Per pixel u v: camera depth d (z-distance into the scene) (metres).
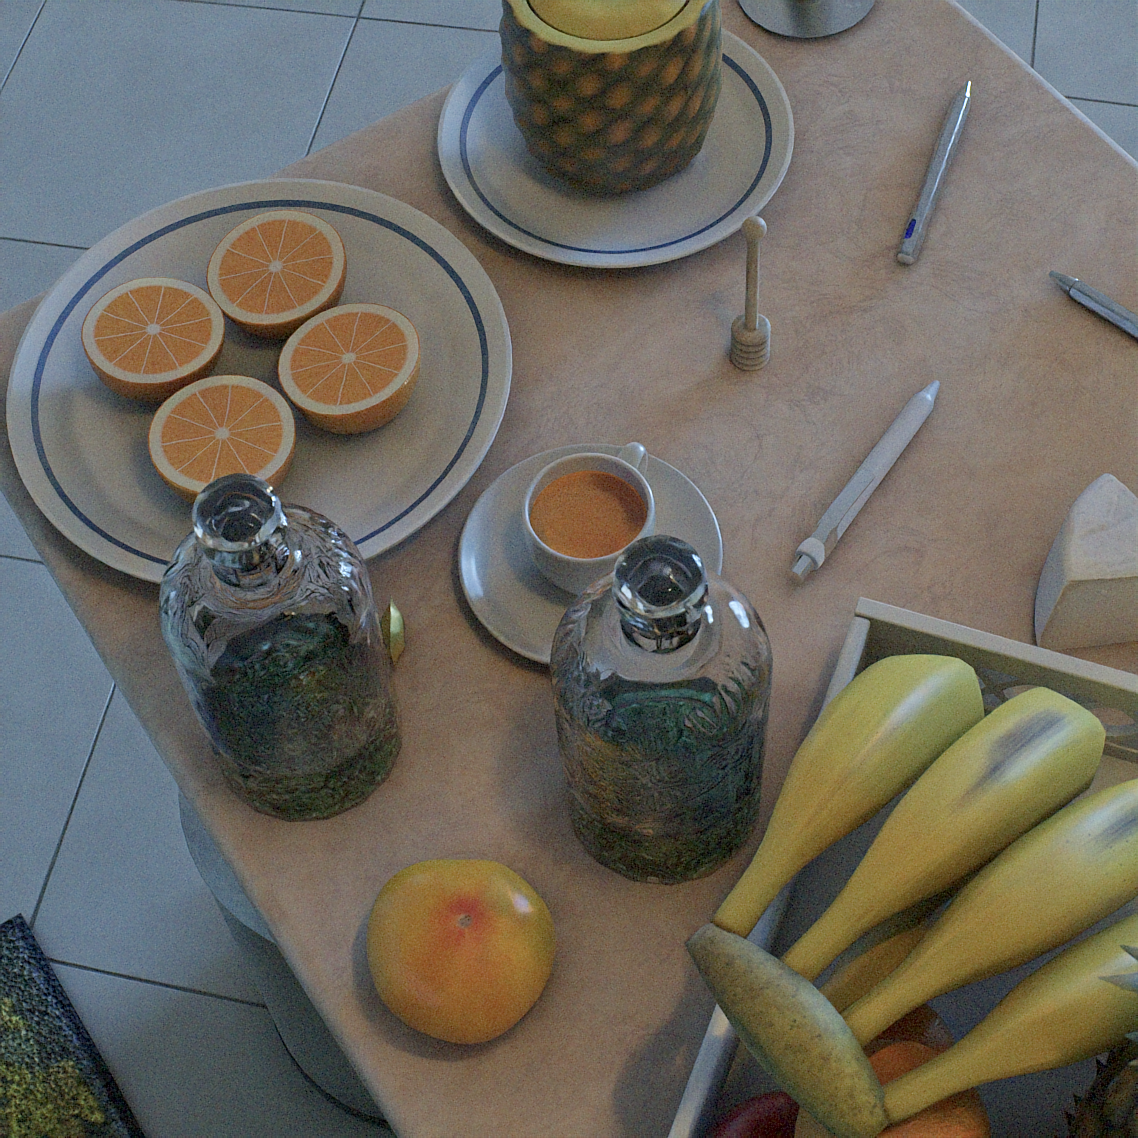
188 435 1.051
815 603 1.024
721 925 0.767
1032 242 1.148
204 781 0.987
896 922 0.798
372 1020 0.913
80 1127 1.773
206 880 1.482
